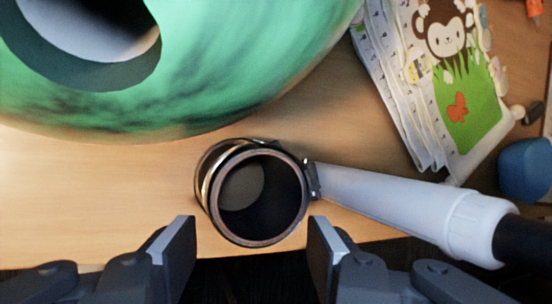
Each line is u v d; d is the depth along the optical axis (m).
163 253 0.078
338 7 0.073
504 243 0.108
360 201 0.188
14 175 0.192
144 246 0.089
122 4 0.079
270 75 0.079
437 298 0.060
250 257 1.238
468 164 0.348
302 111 0.276
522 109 0.386
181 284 0.092
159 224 0.235
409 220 0.148
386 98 0.302
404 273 0.074
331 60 0.284
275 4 0.057
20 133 0.191
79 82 0.058
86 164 0.210
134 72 0.062
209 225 0.251
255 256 1.247
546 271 0.094
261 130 0.262
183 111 0.076
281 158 0.185
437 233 0.131
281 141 0.271
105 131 0.077
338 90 0.290
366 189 0.186
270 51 0.069
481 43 0.353
